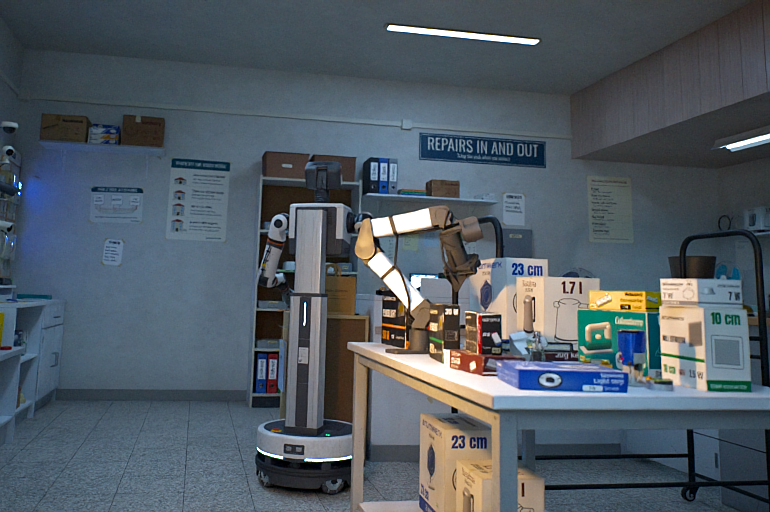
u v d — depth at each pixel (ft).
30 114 19.292
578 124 21.700
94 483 10.832
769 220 19.936
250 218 19.961
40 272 18.761
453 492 6.750
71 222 19.082
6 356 12.283
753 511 10.201
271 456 10.739
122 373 18.768
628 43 17.646
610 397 4.208
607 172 22.171
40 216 18.962
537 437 13.391
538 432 13.409
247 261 19.775
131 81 19.911
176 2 16.023
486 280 7.738
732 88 15.391
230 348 19.356
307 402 10.917
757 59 14.733
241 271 19.706
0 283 14.780
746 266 21.393
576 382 4.366
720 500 10.989
